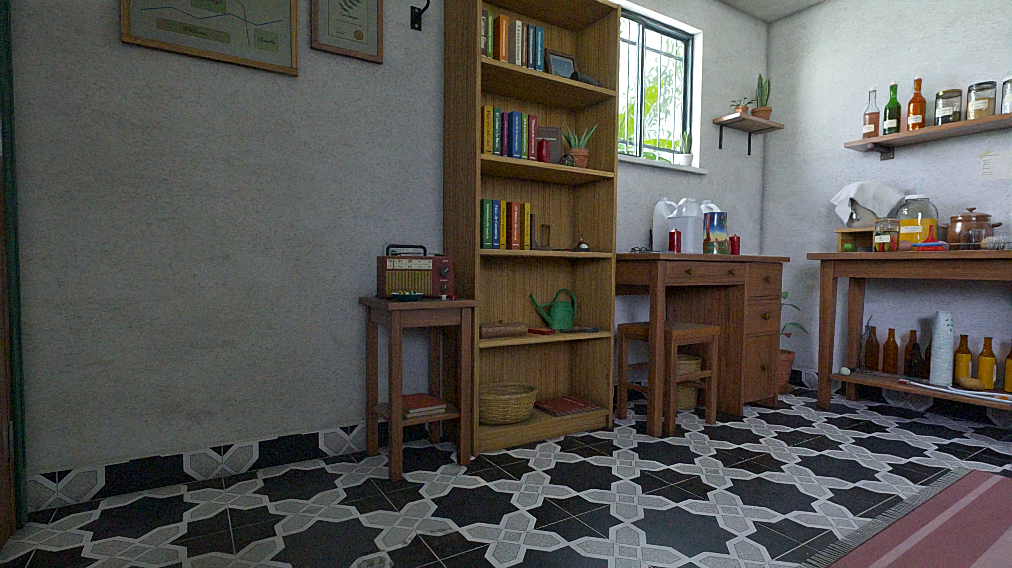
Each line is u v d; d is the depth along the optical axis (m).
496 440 1.918
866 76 2.699
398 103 1.920
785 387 2.856
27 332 1.394
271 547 1.245
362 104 1.848
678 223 2.223
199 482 1.610
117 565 1.164
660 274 2.050
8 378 1.275
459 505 1.473
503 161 1.857
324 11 1.750
